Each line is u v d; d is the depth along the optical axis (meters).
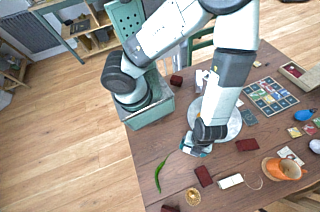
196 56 1.977
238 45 0.210
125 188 1.235
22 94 2.057
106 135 1.527
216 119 0.306
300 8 2.223
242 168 0.578
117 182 1.269
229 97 0.272
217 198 0.538
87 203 1.214
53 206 1.238
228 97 0.272
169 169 0.613
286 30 2.004
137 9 0.394
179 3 0.222
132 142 0.701
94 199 1.223
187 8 0.220
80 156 1.443
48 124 1.710
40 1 1.453
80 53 2.198
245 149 0.568
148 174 0.614
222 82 0.251
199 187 0.564
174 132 0.698
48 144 1.567
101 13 2.074
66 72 2.184
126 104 0.503
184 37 0.266
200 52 2.008
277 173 0.496
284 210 1.020
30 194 1.316
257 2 0.181
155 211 0.543
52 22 2.077
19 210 1.258
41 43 2.169
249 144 0.576
